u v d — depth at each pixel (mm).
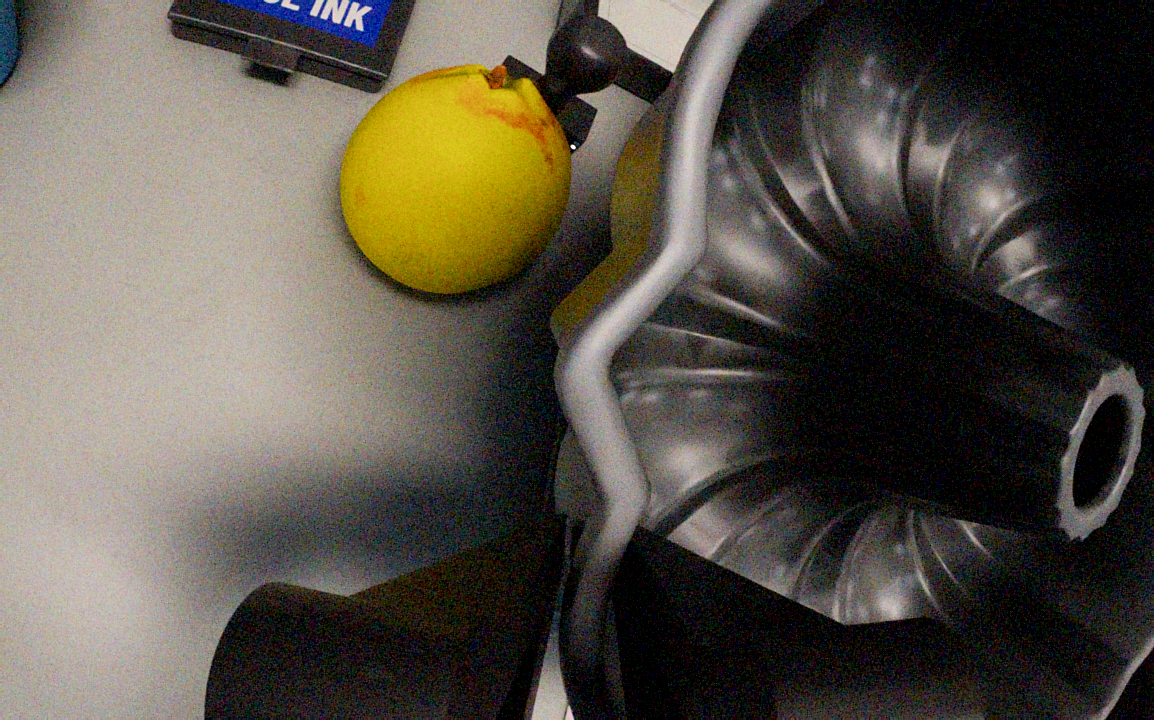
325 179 273
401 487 269
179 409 229
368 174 216
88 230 217
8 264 198
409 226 219
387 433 270
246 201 254
